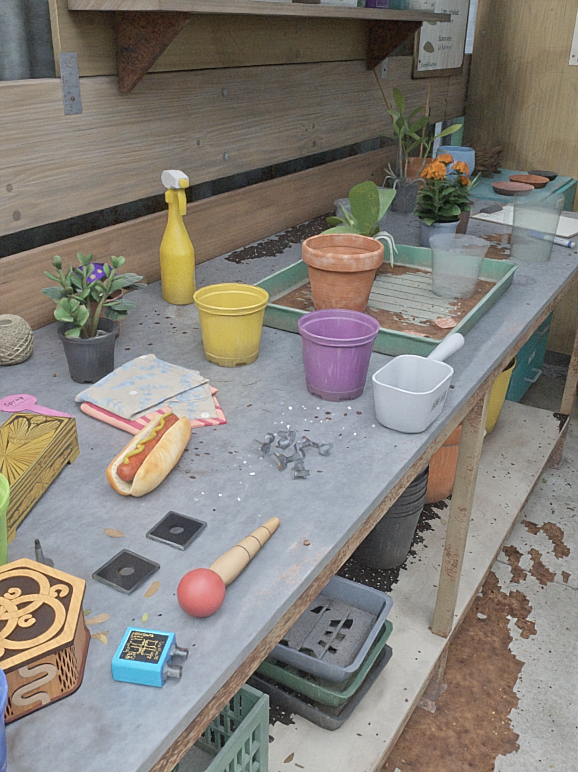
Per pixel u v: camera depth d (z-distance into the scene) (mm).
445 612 1516
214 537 794
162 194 1705
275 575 741
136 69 1322
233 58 1630
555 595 1954
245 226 1791
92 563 751
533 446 2260
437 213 1705
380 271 1631
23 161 1222
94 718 584
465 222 1902
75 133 1302
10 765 544
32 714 585
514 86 2854
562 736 1560
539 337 2870
